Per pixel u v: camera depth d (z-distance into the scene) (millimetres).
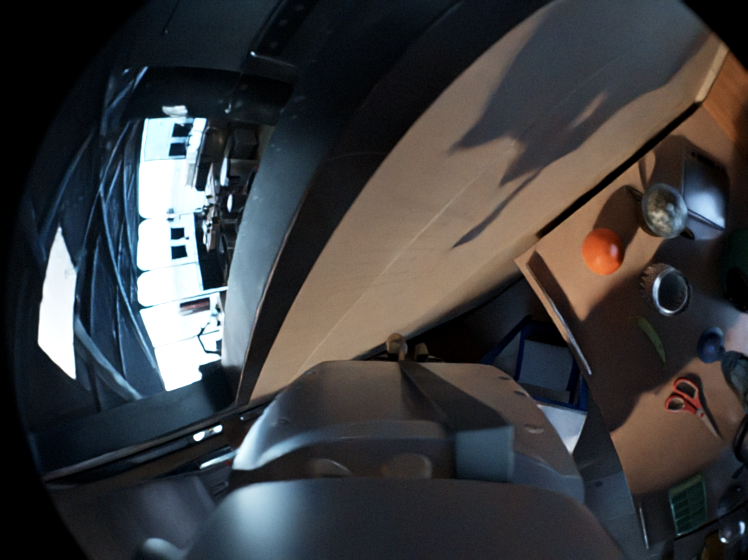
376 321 390
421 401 73
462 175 153
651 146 299
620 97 119
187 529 811
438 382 68
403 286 307
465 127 110
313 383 88
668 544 651
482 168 156
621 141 215
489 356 801
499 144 137
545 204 312
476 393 82
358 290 239
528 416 67
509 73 81
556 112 122
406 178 129
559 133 150
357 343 459
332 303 231
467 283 532
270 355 253
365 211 138
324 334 300
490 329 1467
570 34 56
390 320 439
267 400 471
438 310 649
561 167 216
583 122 145
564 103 114
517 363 1268
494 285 868
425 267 288
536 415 68
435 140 111
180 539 604
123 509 279
